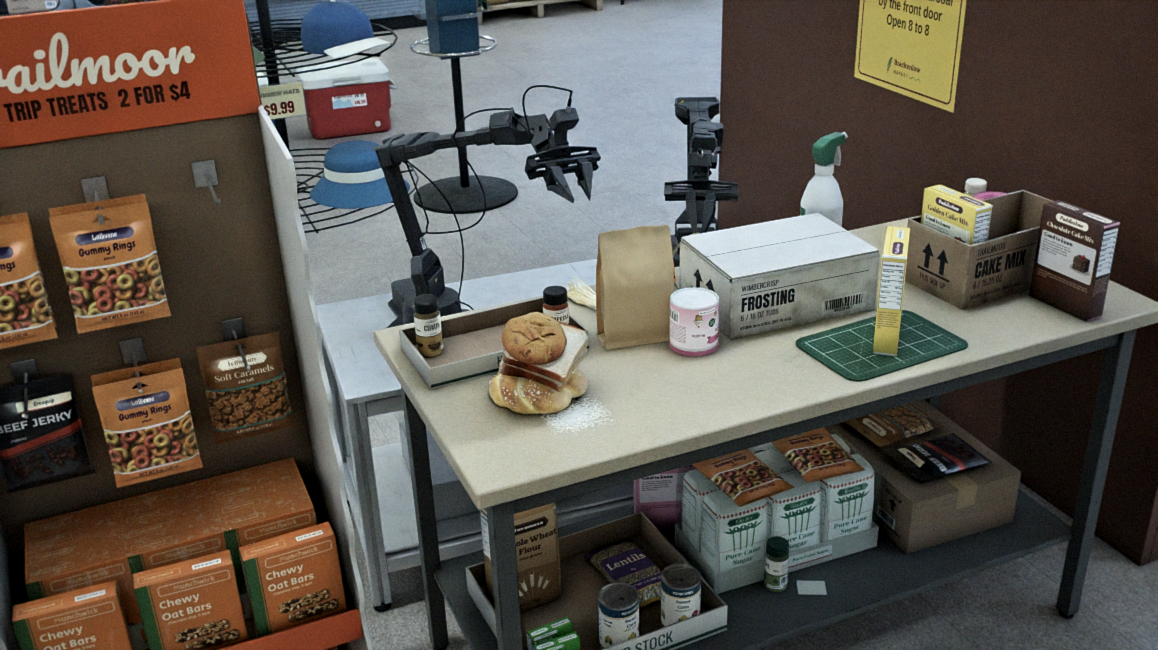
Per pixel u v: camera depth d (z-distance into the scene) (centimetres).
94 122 166.6
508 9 873.8
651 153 550.1
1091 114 251.4
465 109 629.0
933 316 215.5
